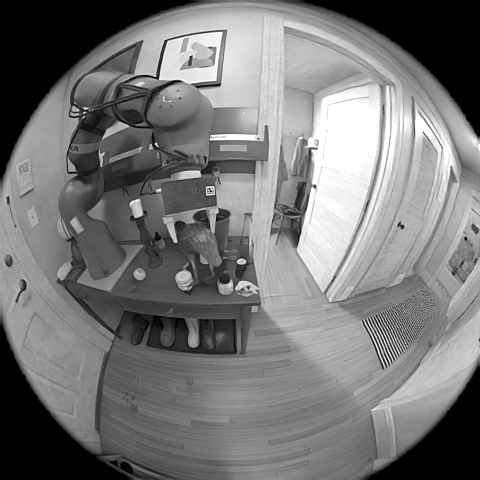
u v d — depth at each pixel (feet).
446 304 2.810
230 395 2.216
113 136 1.158
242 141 1.478
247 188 2.107
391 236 2.944
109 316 2.782
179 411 1.677
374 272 3.853
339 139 2.921
